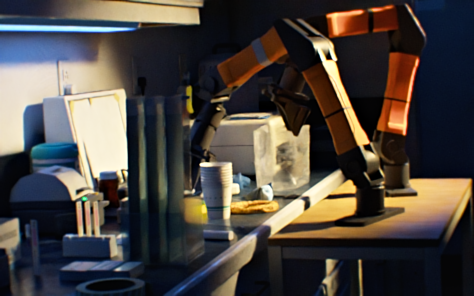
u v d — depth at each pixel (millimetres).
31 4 1837
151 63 3268
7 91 2343
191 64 3666
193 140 2284
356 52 4043
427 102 5290
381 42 4012
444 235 1982
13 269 1778
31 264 1814
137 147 1787
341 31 2426
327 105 2144
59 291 1590
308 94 4114
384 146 2466
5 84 2334
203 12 3819
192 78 3674
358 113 4046
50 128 2441
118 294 1480
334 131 2141
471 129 5243
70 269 1669
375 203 2111
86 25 2358
